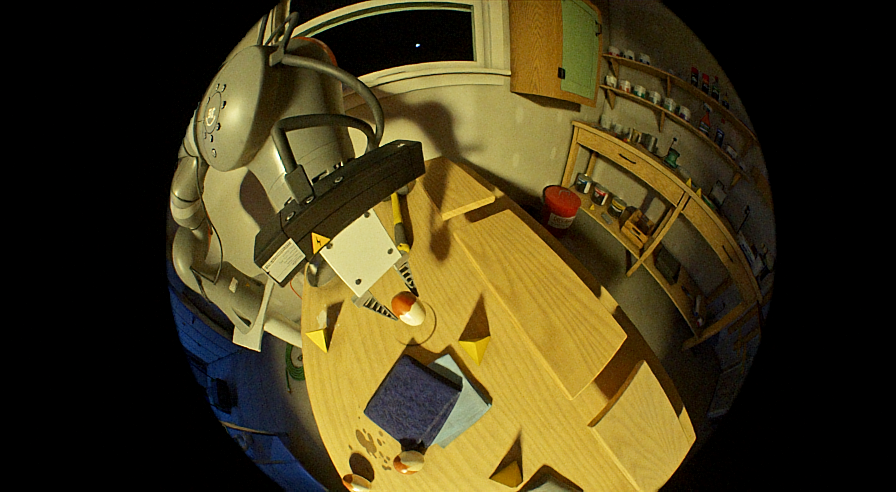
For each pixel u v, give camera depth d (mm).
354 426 151
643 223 1110
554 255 304
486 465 124
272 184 72
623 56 456
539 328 221
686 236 741
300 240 61
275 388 453
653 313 829
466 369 244
